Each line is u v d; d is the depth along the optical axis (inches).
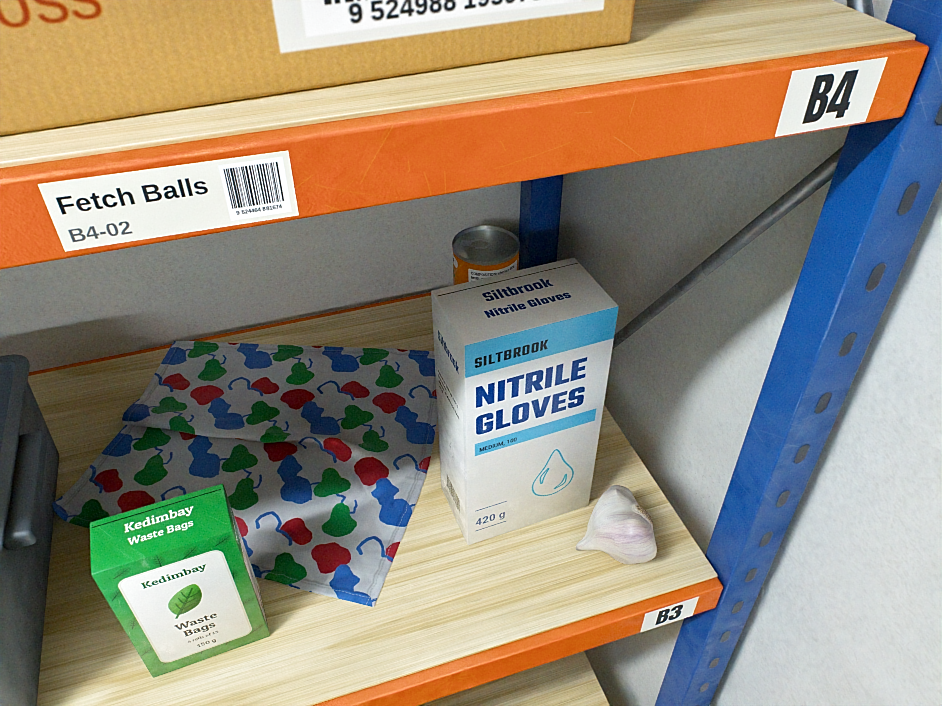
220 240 33.54
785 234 21.71
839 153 16.75
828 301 17.25
